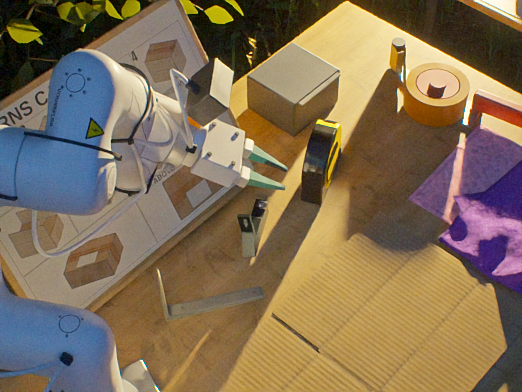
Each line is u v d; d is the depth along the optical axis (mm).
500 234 1444
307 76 1599
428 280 1404
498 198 1504
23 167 928
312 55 1634
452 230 1467
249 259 1443
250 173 1216
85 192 926
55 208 944
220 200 1487
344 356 1321
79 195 926
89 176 924
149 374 1300
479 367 1307
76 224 1346
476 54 2895
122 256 1396
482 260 1421
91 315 1033
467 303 1376
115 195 1381
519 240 1430
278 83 1588
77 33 2452
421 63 1729
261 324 1362
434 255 1434
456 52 2845
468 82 1615
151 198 1420
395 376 1300
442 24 2992
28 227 1301
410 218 1491
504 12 1822
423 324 1354
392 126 1625
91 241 1363
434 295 1386
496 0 1845
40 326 1015
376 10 2771
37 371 1025
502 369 1313
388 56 1743
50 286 1328
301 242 1463
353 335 1343
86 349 1010
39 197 935
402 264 1424
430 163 1568
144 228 1416
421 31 2945
